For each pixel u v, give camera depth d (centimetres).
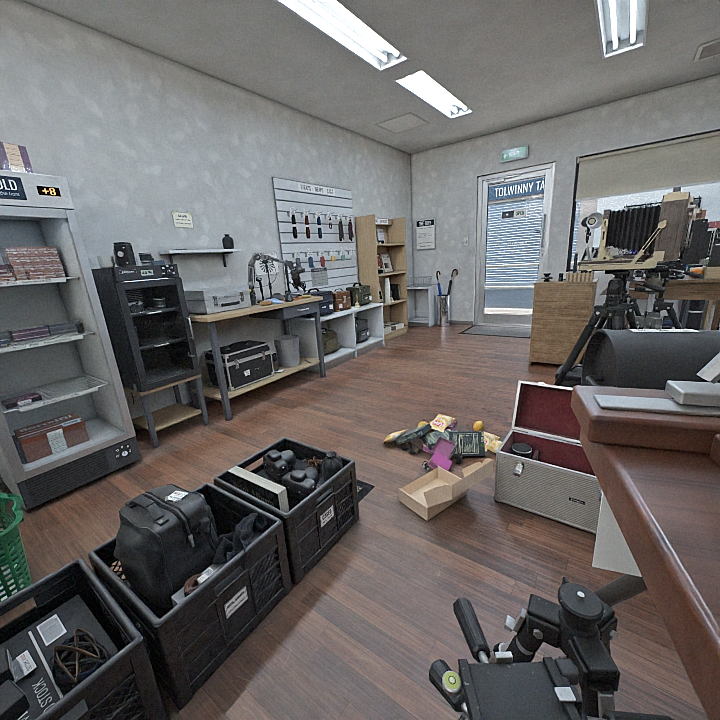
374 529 152.8
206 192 289.3
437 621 113.2
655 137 382.9
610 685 51.6
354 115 378.3
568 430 167.2
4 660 79.0
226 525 143.2
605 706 49.7
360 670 101.4
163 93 256.1
